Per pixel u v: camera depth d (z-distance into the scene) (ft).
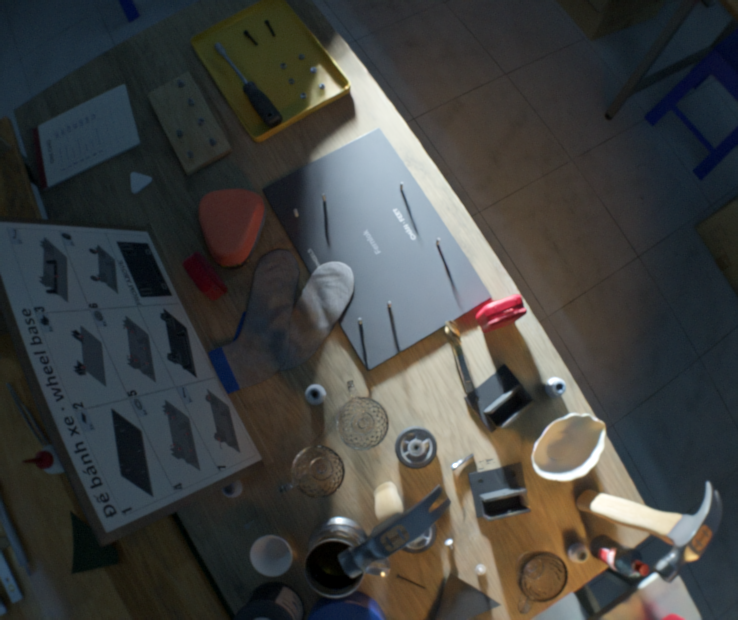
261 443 2.608
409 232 2.853
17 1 6.631
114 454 1.948
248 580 2.519
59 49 6.357
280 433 2.674
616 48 6.090
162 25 3.239
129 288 2.530
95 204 2.973
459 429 2.651
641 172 5.714
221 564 2.539
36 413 2.724
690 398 5.161
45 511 2.608
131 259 2.654
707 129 5.825
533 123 5.869
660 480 4.997
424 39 6.150
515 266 5.520
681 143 5.787
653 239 5.541
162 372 2.407
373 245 2.844
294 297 2.801
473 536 2.536
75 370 2.015
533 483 2.580
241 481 2.628
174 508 2.029
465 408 2.672
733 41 4.441
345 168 2.942
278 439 2.668
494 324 2.505
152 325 2.523
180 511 2.601
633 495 2.542
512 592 2.466
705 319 5.332
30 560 2.548
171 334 2.598
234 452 2.485
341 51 3.135
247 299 2.823
